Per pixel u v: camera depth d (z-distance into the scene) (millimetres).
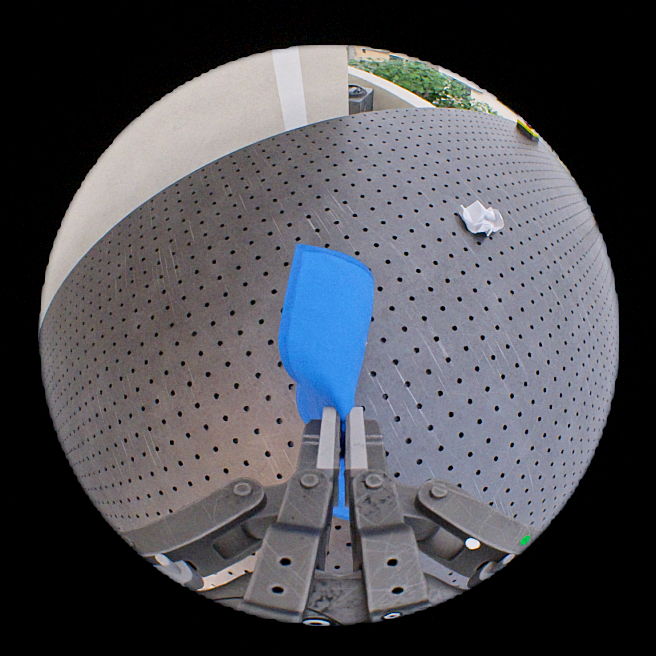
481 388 270
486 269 308
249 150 385
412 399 271
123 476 251
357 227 328
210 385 283
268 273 315
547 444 244
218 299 309
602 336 273
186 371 288
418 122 401
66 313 324
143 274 327
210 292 312
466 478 244
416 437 261
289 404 275
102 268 339
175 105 345
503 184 352
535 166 380
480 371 275
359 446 91
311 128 396
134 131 329
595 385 254
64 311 325
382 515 62
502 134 412
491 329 287
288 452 262
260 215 340
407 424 265
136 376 288
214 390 281
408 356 283
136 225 356
